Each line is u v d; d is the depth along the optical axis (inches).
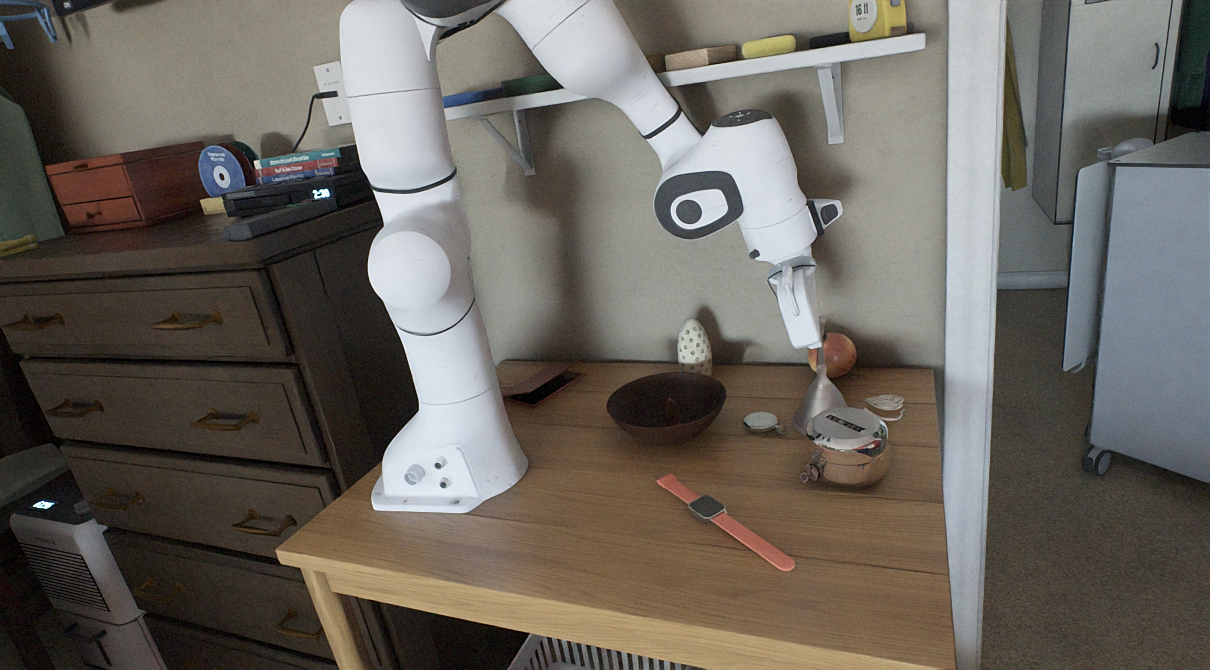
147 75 59.10
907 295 41.84
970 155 37.30
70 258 41.22
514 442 38.00
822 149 40.60
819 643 24.13
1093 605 58.89
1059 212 103.24
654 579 28.56
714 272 46.08
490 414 36.13
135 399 45.97
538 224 49.84
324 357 40.64
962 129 36.89
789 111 40.51
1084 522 68.43
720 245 45.22
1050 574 62.82
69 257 41.22
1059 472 76.39
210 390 42.36
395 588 33.92
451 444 35.26
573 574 29.63
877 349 43.79
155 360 55.58
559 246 49.85
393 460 36.52
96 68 61.13
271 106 55.17
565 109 45.79
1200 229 60.52
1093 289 75.36
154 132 61.37
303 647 49.93
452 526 34.39
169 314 41.11
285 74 53.46
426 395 35.18
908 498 30.88
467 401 35.15
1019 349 105.91
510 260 51.91
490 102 40.28
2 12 62.99
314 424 40.60
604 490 35.37
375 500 37.16
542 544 31.93
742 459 36.08
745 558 28.89
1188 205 60.75
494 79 46.92
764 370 45.78
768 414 39.11
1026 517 70.41
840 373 42.05
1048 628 57.39
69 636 63.76
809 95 39.76
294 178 44.80
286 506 43.85
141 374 44.85
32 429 80.32
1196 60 92.31
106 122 63.27
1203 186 59.44
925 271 40.92
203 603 52.98
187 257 37.10
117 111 62.17
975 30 35.15
